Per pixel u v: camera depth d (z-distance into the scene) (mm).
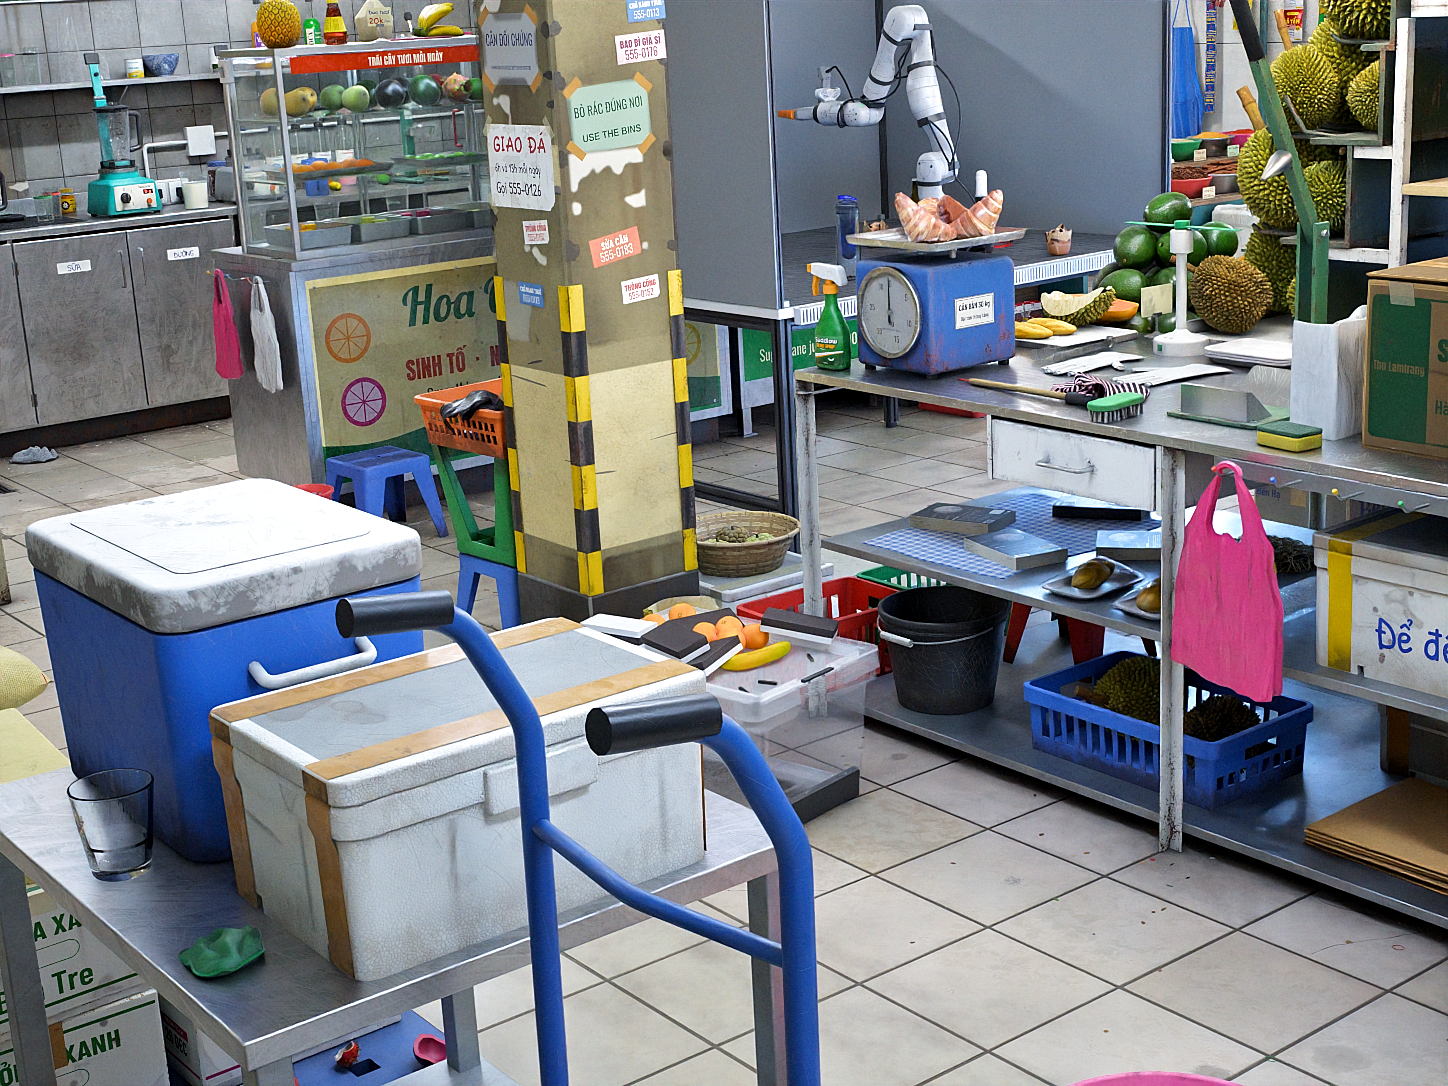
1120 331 4499
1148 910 3526
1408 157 3965
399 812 1760
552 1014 1737
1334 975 3266
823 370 4312
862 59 7134
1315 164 4178
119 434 8072
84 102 8289
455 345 6620
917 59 5708
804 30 6942
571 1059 3131
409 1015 3046
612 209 4366
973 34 6822
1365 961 3307
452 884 1816
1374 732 4122
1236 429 3558
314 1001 1754
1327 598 3424
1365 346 3336
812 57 6986
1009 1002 3234
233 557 2055
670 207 4460
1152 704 4031
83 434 7981
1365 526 3440
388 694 1942
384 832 1755
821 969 3376
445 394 4971
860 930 3508
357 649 2096
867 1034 3159
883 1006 3243
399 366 6505
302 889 1839
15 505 6983
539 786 1684
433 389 6598
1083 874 3681
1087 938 3436
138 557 2080
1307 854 3574
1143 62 6296
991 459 3906
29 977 2314
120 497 7019
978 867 3733
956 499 6394
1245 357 4080
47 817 2195
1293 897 3547
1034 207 6770
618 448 4489
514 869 1856
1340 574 3388
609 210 4361
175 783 2032
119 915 1944
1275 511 5495
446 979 1804
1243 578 3401
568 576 4572
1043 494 4709
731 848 2023
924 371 4138
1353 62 4217
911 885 3673
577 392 4390
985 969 3346
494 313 6689
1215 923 3465
